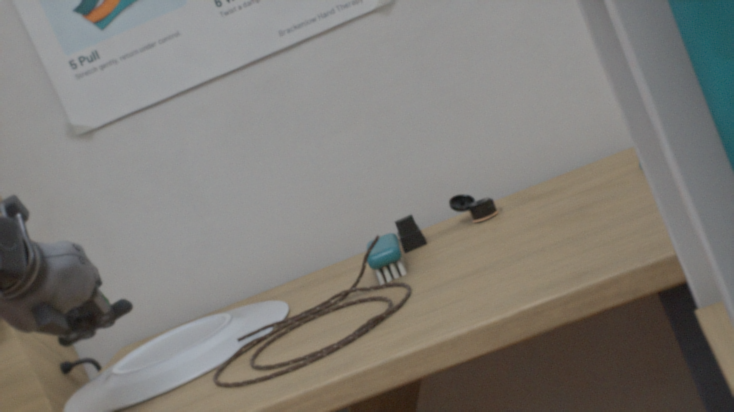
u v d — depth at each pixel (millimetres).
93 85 1641
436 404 1686
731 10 467
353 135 1623
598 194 1402
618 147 1592
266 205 1654
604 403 1662
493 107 1597
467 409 1683
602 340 1645
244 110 1631
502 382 1671
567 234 1291
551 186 1543
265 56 1614
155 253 1683
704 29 469
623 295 1104
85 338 1308
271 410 1159
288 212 1653
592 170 1534
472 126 1605
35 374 1592
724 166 536
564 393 1665
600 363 1652
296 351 1292
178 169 1656
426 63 1595
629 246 1159
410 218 1516
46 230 1692
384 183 1632
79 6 1621
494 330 1122
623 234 1205
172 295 1693
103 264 1694
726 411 1146
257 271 1674
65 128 1661
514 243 1346
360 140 1624
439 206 1631
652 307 1629
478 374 1672
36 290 1193
